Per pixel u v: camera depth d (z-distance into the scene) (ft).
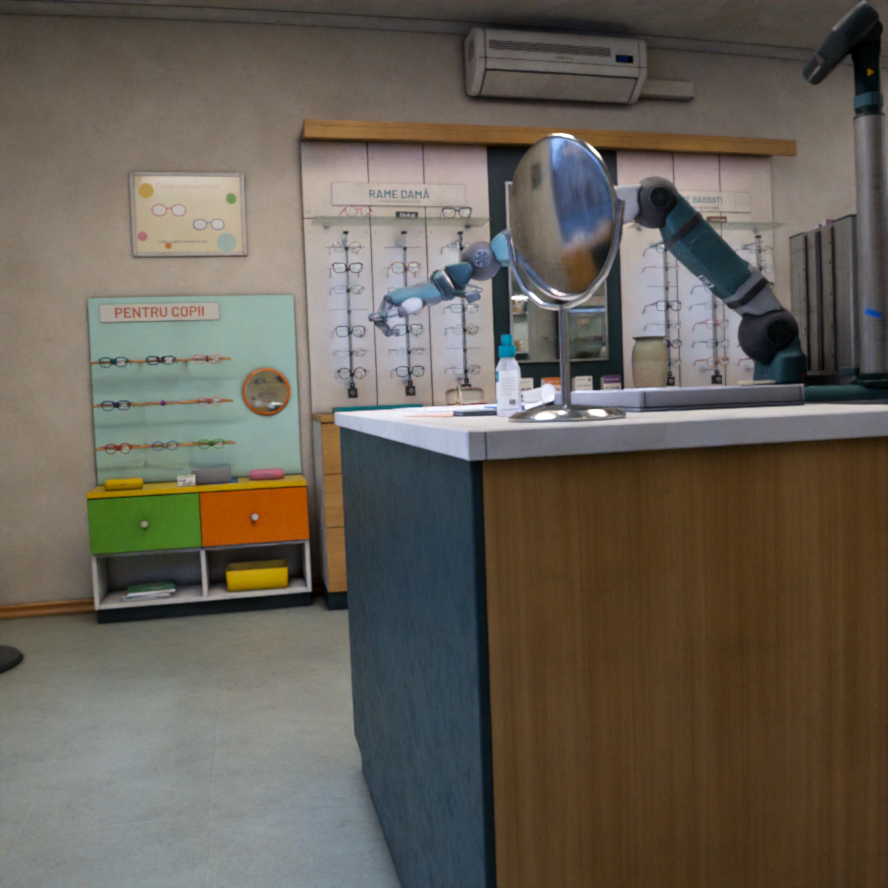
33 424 11.772
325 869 5.226
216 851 5.472
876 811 3.245
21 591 11.825
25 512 11.795
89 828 5.805
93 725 7.724
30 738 7.441
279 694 8.424
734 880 3.106
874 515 3.178
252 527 11.576
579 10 12.557
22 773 6.716
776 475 3.068
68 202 11.752
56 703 8.325
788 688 3.121
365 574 5.459
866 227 4.824
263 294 12.439
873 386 4.849
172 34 11.974
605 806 2.966
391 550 4.418
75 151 11.743
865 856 3.244
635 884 3.008
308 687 8.603
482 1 12.158
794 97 14.370
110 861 5.369
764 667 3.092
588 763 2.942
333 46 12.516
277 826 5.785
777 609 3.094
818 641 3.143
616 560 2.933
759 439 2.971
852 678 3.188
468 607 2.912
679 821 3.038
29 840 5.646
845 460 3.136
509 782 2.876
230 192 12.246
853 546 3.161
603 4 12.373
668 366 13.464
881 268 4.807
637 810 2.996
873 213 4.796
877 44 4.760
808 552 3.115
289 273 12.514
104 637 10.684
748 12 12.745
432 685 3.571
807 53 14.330
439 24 12.809
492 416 4.031
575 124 13.456
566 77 12.773
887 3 12.463
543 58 12.571
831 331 5.288
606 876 2.979
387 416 4.753
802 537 3.106
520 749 2.880
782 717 3.121
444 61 12.918
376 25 12.631
